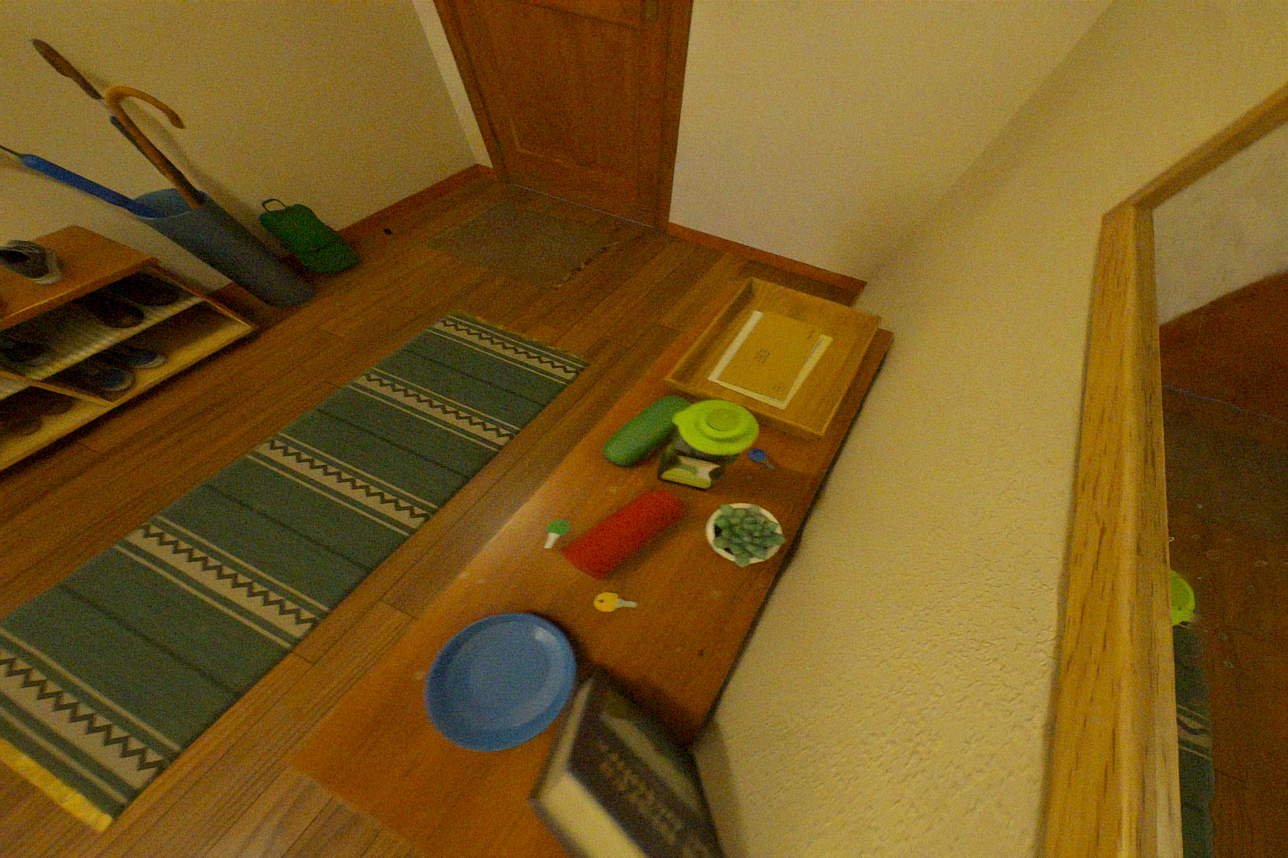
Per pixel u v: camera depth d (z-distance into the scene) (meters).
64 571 1.076
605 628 0.425
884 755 0.203
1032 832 0.135
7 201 1.075
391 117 1.711
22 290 1.033
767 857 0.229
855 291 1.902
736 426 0.309
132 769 0.878
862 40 1.127
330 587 1.092
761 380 0.605
